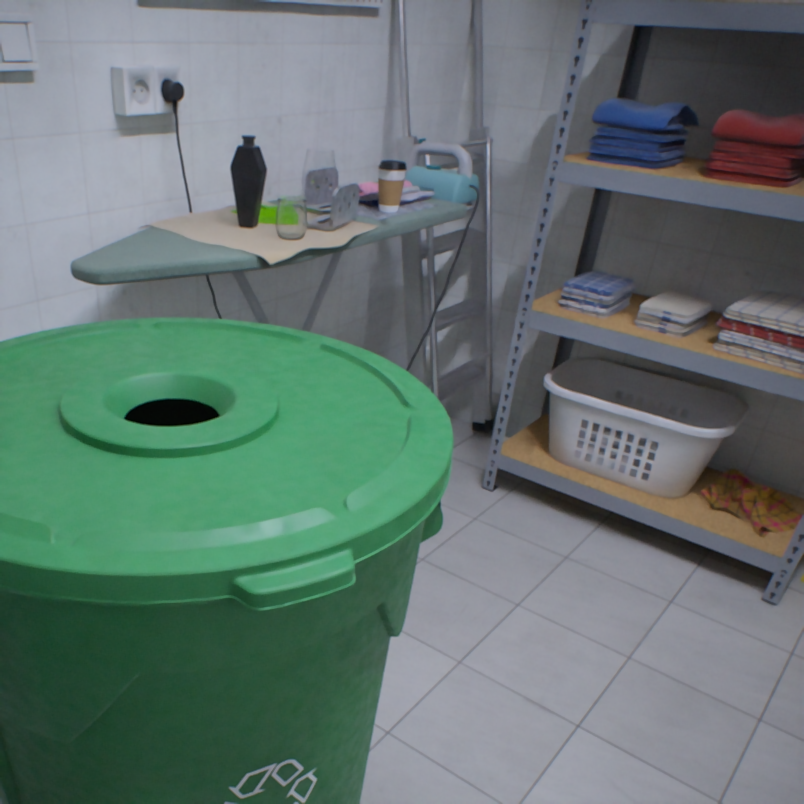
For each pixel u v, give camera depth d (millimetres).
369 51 2061
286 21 1811
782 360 1879
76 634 750
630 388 2445
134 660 765
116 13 1493
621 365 2441
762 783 1598
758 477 2367
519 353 2269
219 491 800
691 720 1735
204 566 692
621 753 1649
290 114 1937
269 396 965
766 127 1726
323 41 1924
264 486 812
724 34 1972
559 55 2234
